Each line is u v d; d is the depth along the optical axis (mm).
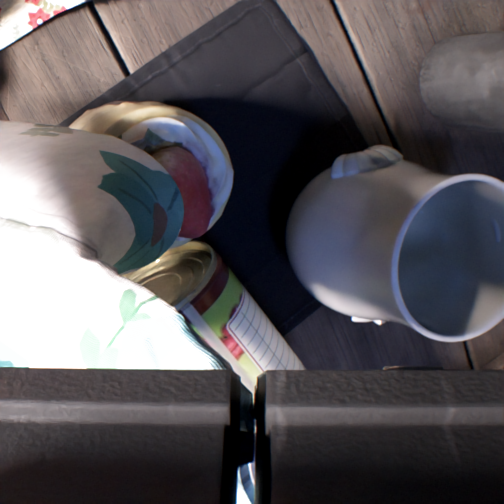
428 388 65
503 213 386
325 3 445
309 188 425
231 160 450
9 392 72
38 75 415
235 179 453
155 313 193
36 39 411
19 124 366
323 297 425
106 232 260
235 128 447
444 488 58
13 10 402
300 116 455
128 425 69
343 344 497
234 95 441
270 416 66
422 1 460
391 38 460
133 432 68
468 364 528
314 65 450
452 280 426
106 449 67
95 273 227
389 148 413
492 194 380
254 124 449
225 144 447
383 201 379
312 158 463
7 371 74
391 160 405
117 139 349
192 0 426
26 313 236
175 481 63
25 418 71
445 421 63
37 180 282
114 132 392
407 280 456
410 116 474
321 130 460
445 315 404
